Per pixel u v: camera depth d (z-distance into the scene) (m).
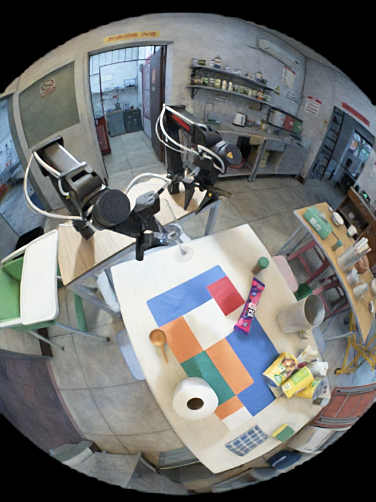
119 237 0.614
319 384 0.225
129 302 0.482
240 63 0.775
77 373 0.800
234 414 0.285
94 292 1.191
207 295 0.505
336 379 0.655
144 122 2.869
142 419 0.663
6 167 1.653
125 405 0.721
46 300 0.420
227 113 1.573
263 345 0.414
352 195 1.173
